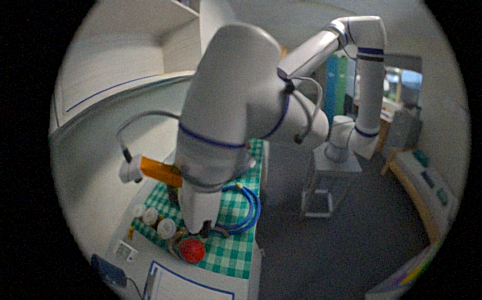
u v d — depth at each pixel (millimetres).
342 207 1108
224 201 450
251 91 122
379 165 1508
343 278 402
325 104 2603
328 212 1105
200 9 376
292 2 1218
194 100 111
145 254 169
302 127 176
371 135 467
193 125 114
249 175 577
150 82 250
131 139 379
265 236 981
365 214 916
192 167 119
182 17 342
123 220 219
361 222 854
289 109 153
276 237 961
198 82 109
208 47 108
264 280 570
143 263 130
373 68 304
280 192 1469
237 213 401
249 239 311
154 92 519
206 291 131
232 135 129
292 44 2399
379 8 481
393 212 731
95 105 90
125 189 300
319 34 315
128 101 345
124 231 195
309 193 845
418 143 949
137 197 351
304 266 644
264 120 145
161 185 503
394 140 1328
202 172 127
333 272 502
